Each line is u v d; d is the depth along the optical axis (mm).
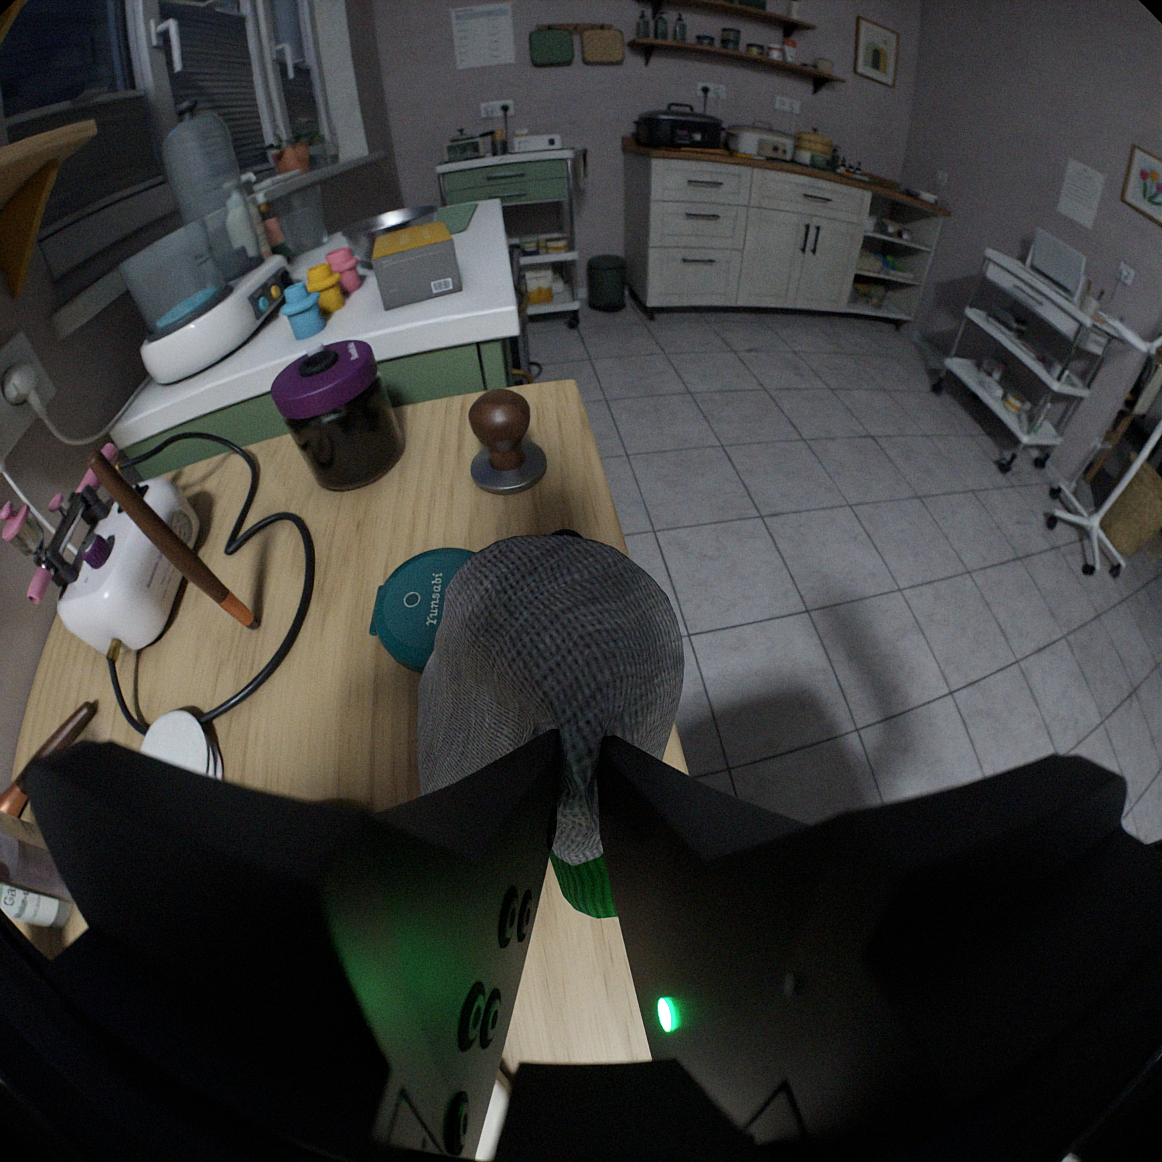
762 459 1457
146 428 314
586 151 1409
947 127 1164
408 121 1392
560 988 132
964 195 1336
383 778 184
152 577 215
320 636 228
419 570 228
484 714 122
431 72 1210
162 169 378
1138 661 862
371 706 205
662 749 116
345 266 367
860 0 783
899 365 1921
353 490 294
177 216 463
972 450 1518
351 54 807
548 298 1992
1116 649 912
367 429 336
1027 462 1491
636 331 2031
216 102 446
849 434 1547
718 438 1526
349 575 251
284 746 191
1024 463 1485
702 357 1871
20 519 137
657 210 1604
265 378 321
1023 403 1338
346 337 318
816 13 933
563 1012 125
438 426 331
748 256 1802
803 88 1338
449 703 136
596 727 82
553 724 93
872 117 1407
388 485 295
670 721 110
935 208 1479
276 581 251
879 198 1823
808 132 1433
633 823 59
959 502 1333
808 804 834
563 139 1602
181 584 253
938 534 1248
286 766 185
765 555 1223
